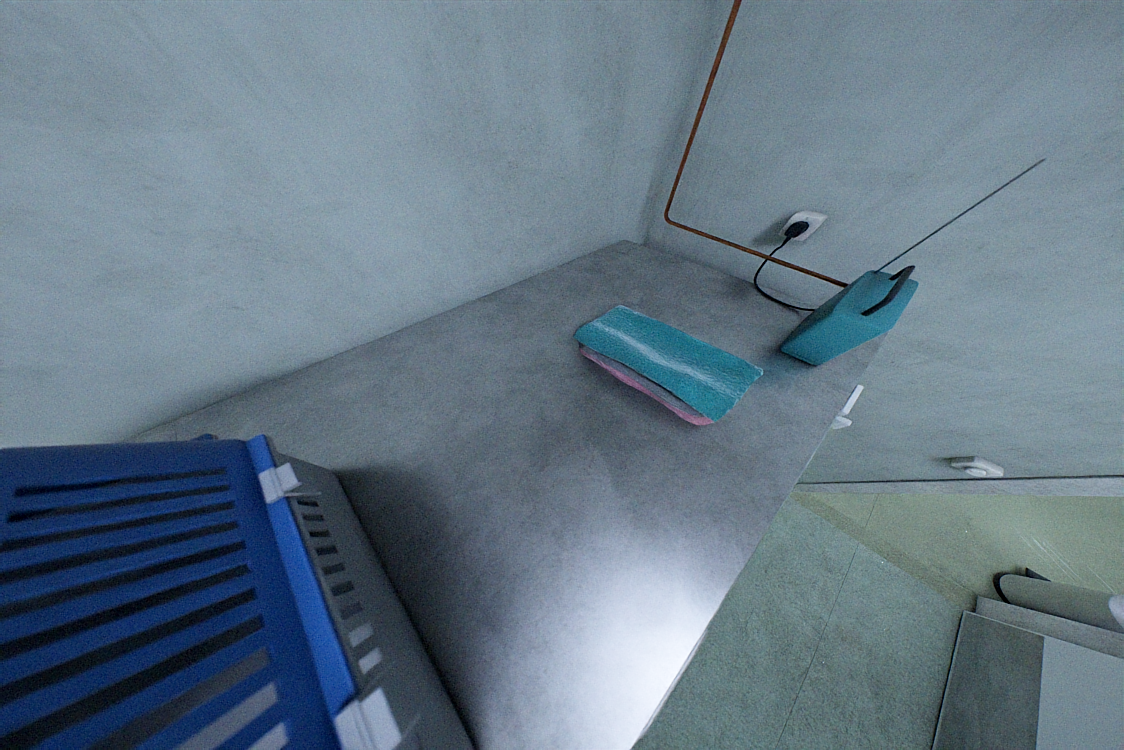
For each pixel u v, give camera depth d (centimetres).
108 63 22.2
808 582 134.9
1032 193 43.6
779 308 62.8
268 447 26.5
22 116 21.6
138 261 30.4
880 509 157.1
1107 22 32.8
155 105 24.7
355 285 47.0
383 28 29.5
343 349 54.3
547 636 26.5
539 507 34.3
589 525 33.0
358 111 32.7
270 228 35.2
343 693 15.9
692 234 86.5
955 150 45.5
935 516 154.6
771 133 58.6
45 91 21.5
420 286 55.1
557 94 45.4
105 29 21.3
